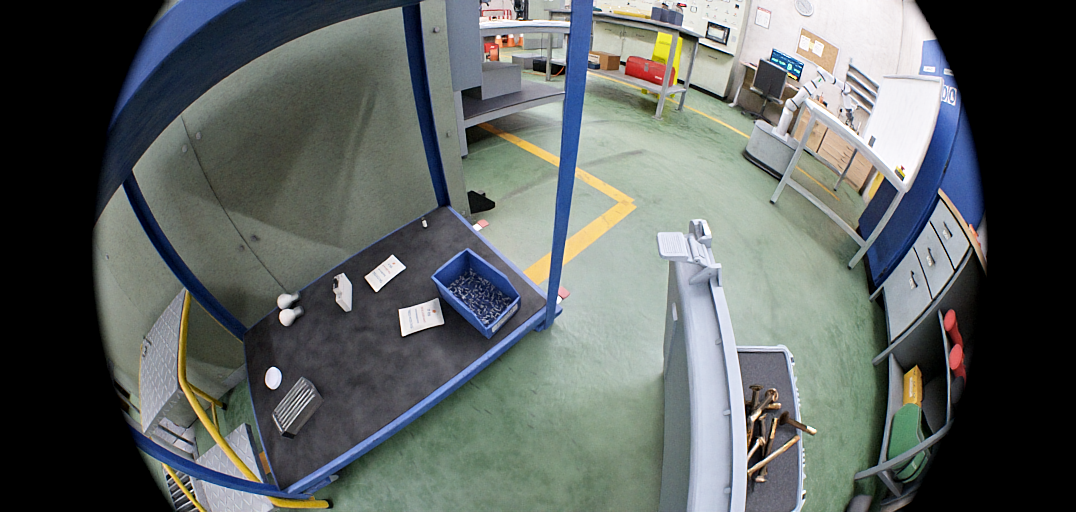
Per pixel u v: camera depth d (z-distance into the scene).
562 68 2.889
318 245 0.637
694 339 0.244
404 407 0.433
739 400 0.175
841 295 0.860
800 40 1.866
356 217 0.697
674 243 0.281
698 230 0.323
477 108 1.422
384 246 0.711
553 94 1.640
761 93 2.422
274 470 0.258
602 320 0.828
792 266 0.997
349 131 0.549
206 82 0.122
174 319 0.204
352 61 0.448
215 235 0.352
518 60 3.209
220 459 0.184
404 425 0.430
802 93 1.203
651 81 2.170
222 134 0.279
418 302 0.597
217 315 0.365
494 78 1.491
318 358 0.469
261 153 0.390
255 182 0.407
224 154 0.305
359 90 0.507
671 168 1.505
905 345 0.361
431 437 0.568
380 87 0.542
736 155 1.793
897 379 0.341
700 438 0.177
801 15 1.594
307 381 0.412
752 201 1.348
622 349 0.761
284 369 0.429
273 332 0.485
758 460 0.377
